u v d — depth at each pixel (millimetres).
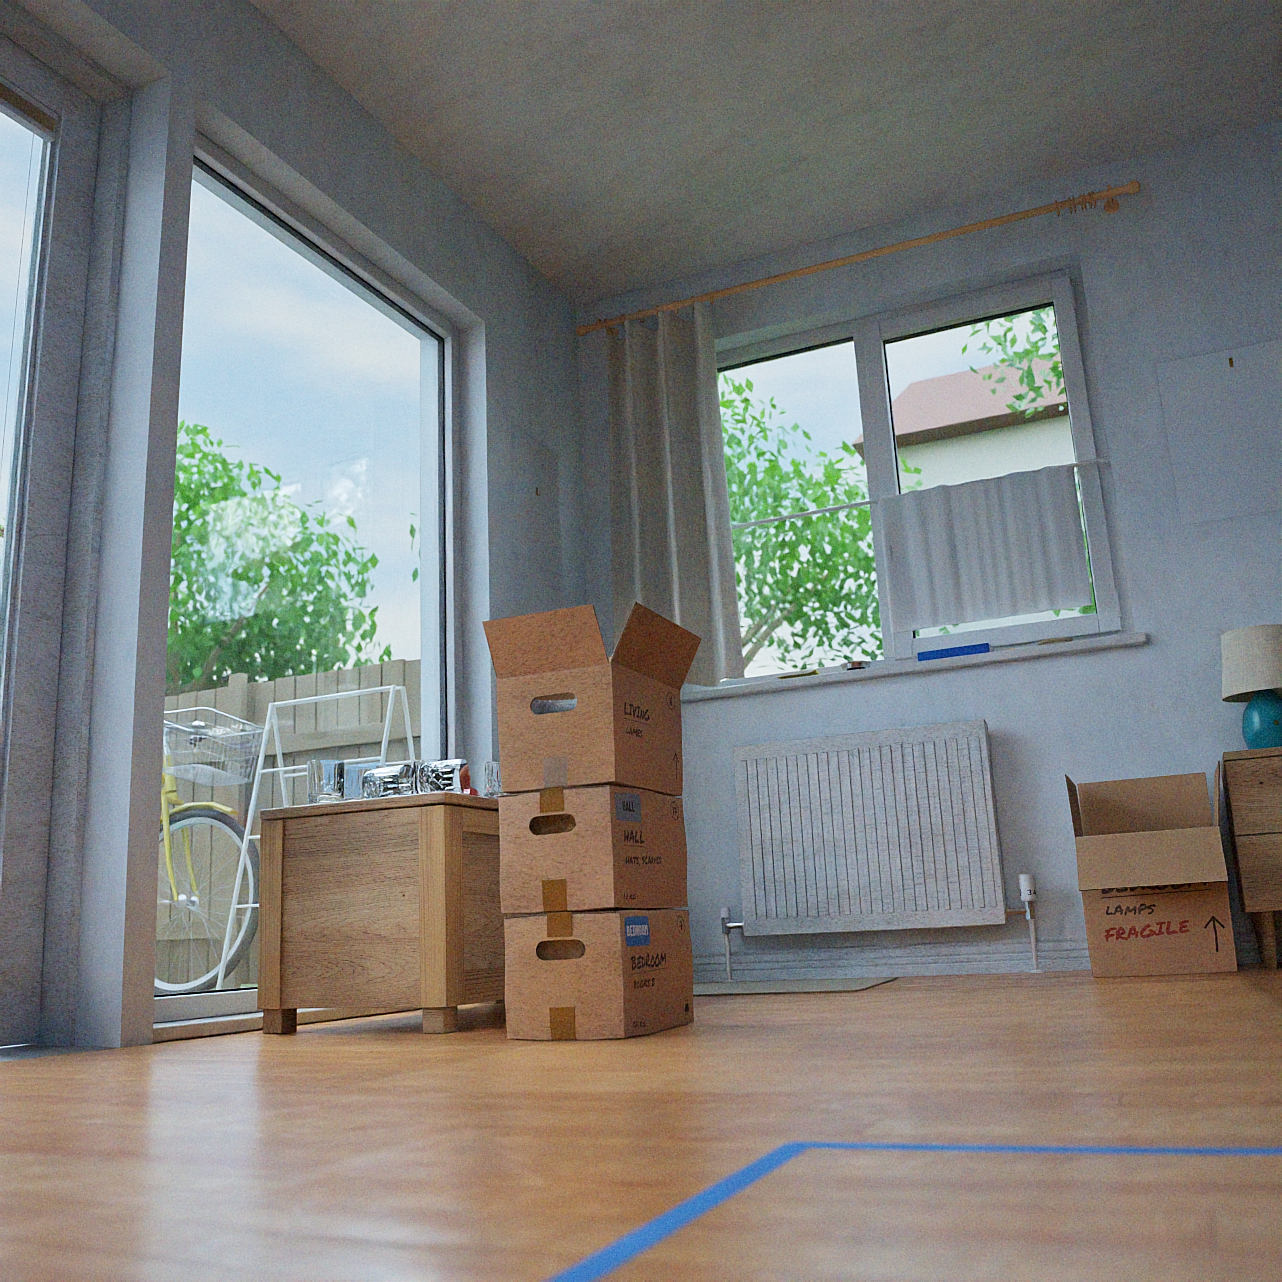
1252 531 3446
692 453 4171
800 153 3722
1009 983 2983
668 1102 1258
